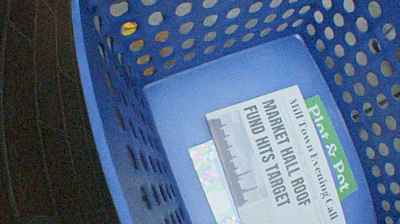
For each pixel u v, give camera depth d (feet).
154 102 1.617
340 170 1.459
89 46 0.692
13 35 0.749
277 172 1.429
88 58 0.648
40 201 0.694
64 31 1.384
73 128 1.195
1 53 0.652
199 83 1.650
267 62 1.693
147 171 0.933
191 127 1.579
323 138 1.513
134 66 1.361
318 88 1.650
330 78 1.576
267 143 1.471
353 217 1.428
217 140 1.474
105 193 1.332
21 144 0.690
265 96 1.542
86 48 0.654
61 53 1.271
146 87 1.636
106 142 0.577
